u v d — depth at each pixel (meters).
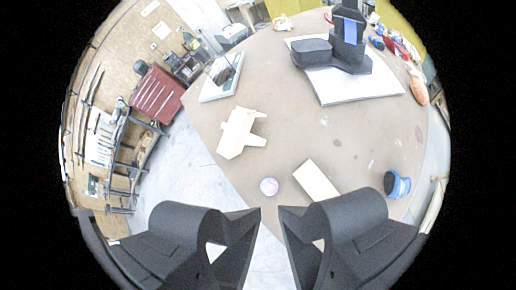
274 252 0.813
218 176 1.226
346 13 0.107
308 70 0.282
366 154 0.192
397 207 0.116
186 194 1.317
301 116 0.271
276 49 0.377
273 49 0.382
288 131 0.272
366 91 0.206
